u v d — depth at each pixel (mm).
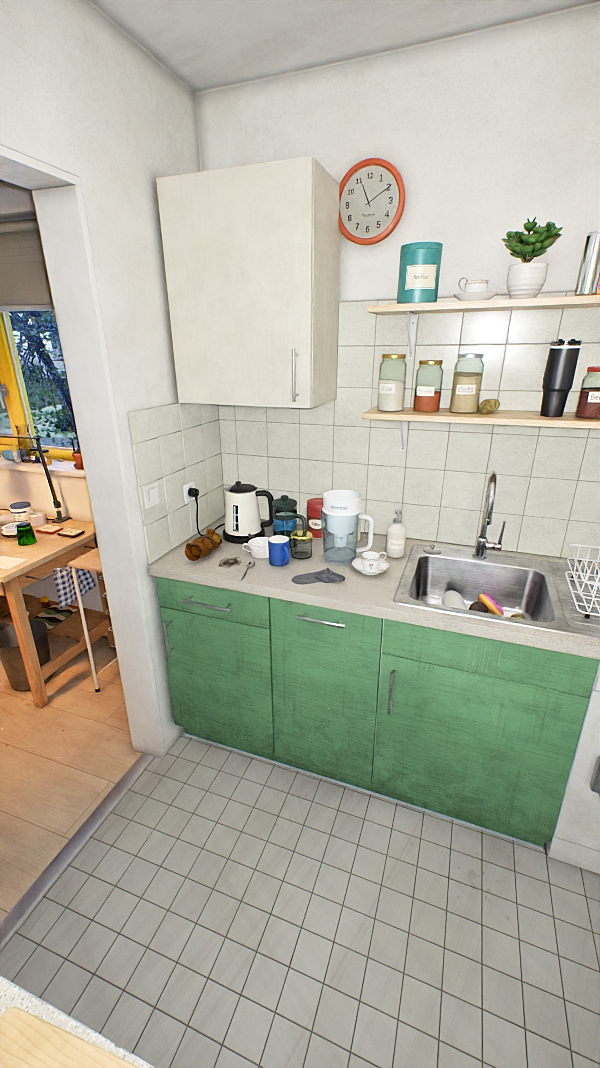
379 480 1957
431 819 1796
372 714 1672
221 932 1466
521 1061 1216
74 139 1270
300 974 1371
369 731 1704
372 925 1479
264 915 1506
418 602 1506
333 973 1372
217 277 1586
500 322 1614
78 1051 557
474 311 1606
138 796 1896
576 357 1453
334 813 1819
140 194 1515
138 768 2015
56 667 2417
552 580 1639
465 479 1834
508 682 1443
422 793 1717
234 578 1674
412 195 1585
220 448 2168
